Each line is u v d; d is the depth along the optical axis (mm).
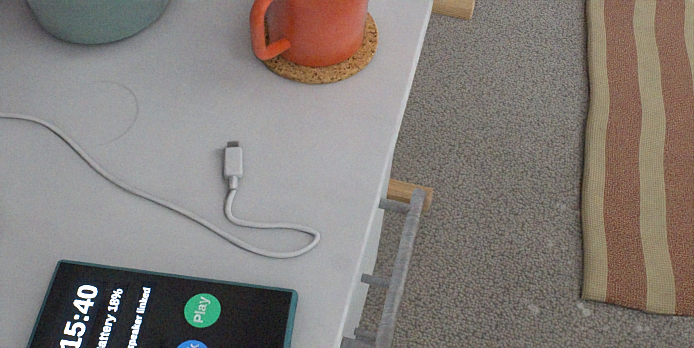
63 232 451
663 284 1075
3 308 419
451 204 1158
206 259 444
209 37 554
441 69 1327
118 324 406
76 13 509
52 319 406
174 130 501
